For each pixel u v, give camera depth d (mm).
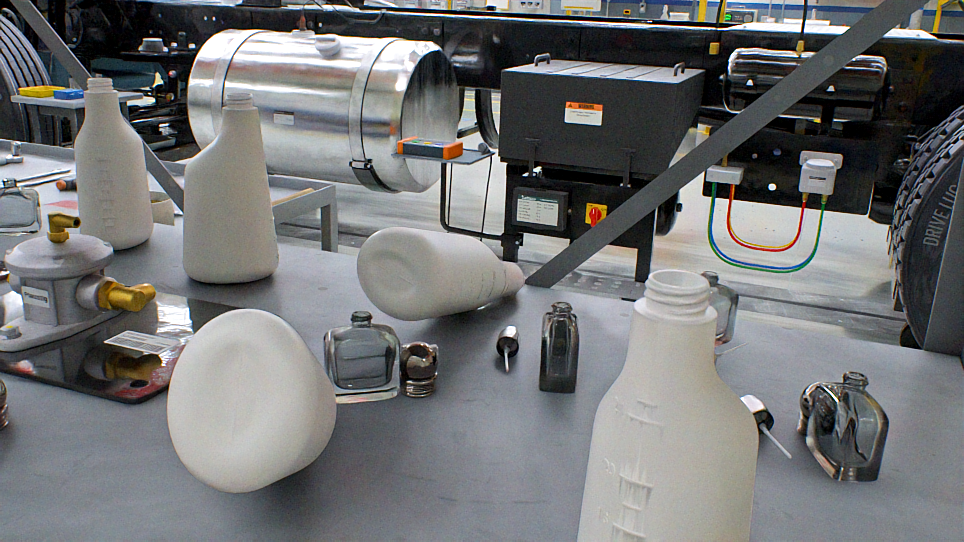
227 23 4159
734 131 835
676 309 362
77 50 4574
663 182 875
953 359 802
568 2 7426
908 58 3103
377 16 3856
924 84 3107
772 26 3640
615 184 3314
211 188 886
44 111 3749
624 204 897
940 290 803
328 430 555
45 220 1141
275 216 1771
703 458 371
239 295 898
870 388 736
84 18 4481
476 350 784
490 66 3717
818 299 3986
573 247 932
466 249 819
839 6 9396
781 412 688
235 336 475
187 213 905
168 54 3642
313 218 5030
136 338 769
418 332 819
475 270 814
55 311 764
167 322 809
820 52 787
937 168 2466
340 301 891
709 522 379
